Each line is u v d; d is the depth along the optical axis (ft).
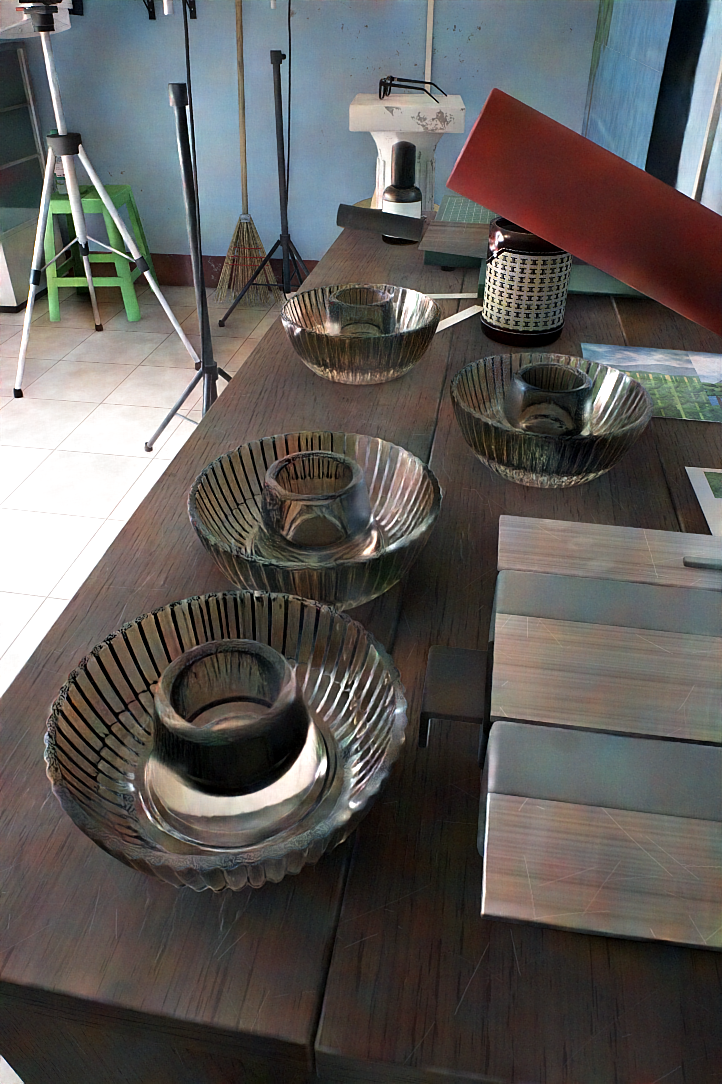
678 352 2.328
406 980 0.852
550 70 8.517
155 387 8.069
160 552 1.501
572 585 1.163
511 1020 0.816
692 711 0.960
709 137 3.757
